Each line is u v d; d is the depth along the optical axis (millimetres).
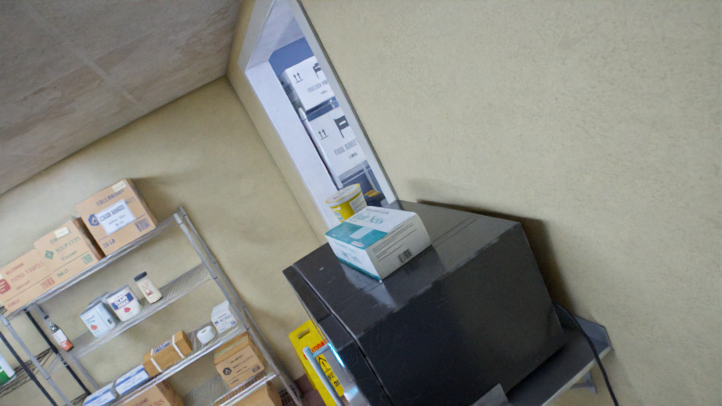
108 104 2025
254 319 3163
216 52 2200
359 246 719
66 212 2692
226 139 2983
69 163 2672
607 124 479
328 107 3197
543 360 709
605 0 398
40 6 862
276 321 3219
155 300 2559
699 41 337
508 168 698
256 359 2829
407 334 617
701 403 547
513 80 580
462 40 629
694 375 538
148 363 2565
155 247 2896
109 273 2812
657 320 560
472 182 823
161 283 2929
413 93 840
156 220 2826
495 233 670
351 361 593
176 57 1891
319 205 2416
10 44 935
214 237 3018
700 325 491
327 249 1000
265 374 3130
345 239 789
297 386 3320
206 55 2150
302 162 2362
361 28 884
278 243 3169
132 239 2528
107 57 1412
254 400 2836
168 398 2697
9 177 2256
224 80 2942
